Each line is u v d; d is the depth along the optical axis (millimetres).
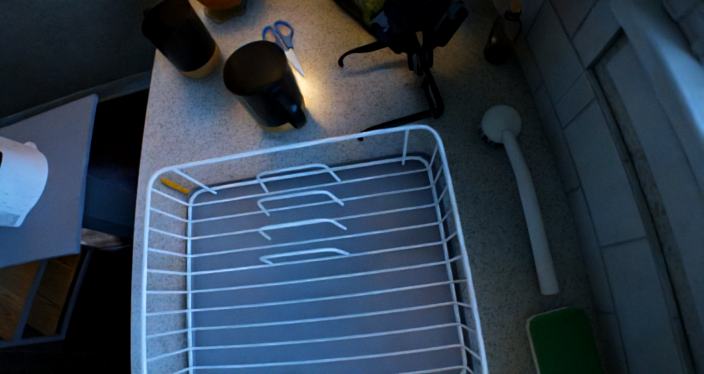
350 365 368
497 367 348
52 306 1346
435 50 480
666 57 189
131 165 1583
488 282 377
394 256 398
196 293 416
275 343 365
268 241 424
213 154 476
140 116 1669
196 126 496
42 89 1570
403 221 409
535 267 374
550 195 396
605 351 333
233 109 495
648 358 264
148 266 438
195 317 407
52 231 513
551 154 411
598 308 344
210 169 469
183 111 508
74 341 1348
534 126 425
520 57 450
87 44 1357
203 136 488
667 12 197
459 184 416
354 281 396
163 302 420
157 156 490
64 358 1329
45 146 574
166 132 501
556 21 344
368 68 485
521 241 385
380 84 474
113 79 1625
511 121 386
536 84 421
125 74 1607
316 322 387
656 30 196
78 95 1675
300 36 521
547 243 353
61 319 1388
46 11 1138
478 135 432
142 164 489
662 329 246
